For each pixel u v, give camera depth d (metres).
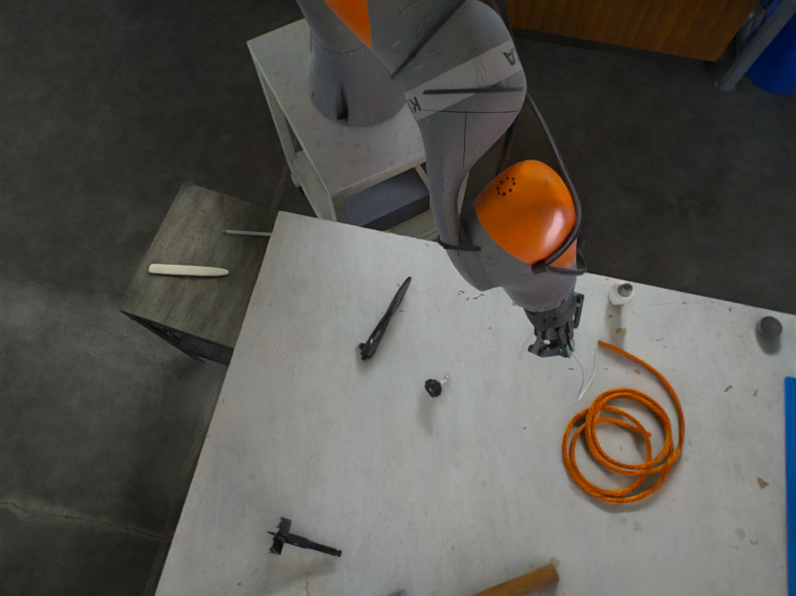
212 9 2.273
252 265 1.363
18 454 1.730
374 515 0.960
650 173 2.032
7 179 2.031
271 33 1.360
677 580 0.928
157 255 1.372
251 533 0.952
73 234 1.962
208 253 1.373
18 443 1.740
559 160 0.684
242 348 1.052
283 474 0.981
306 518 0.959
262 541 0.948
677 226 1.966
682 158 2.051
